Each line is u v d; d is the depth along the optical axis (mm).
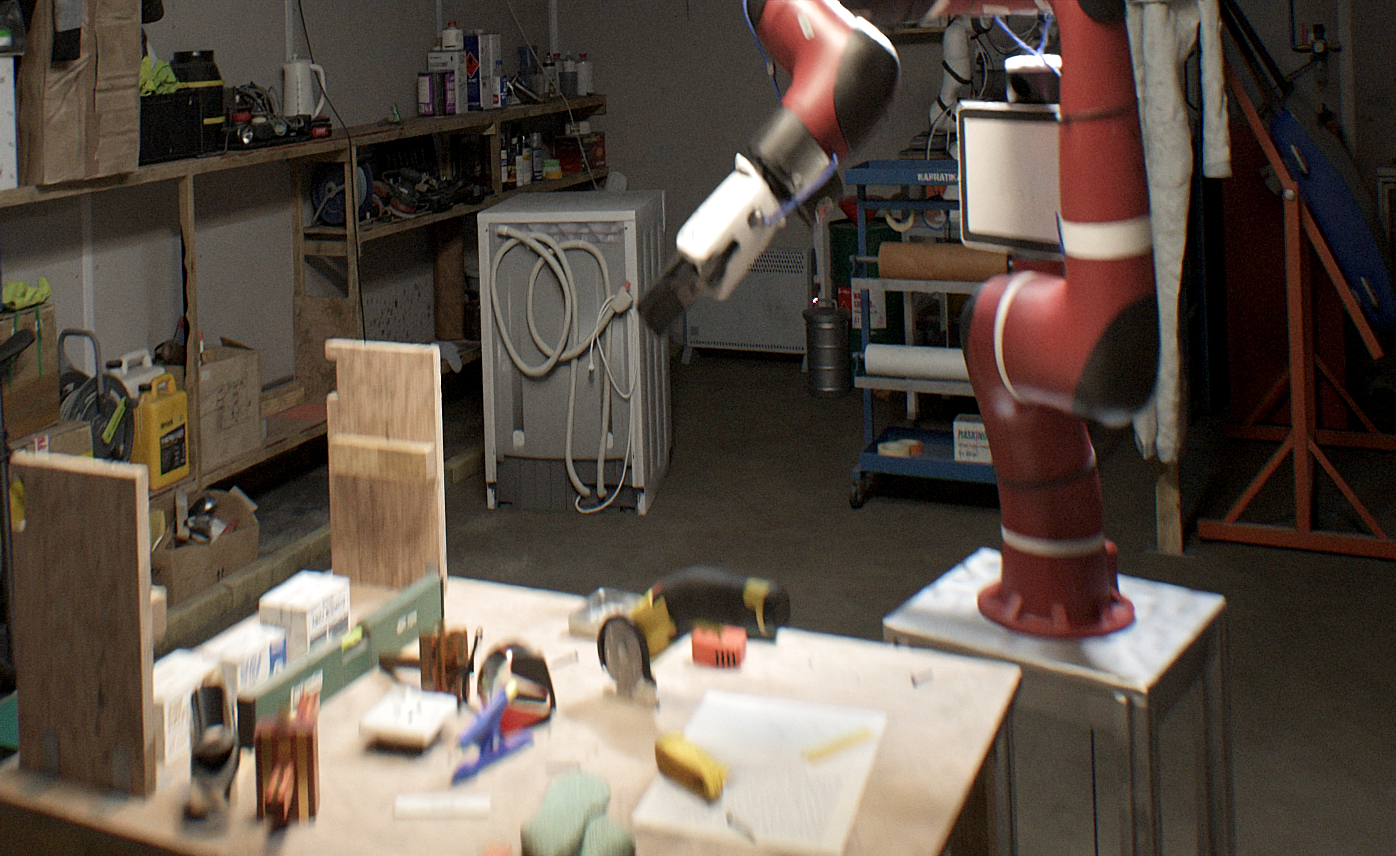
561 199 5956
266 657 1860
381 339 6851
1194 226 6834
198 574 4744
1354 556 4746
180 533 4794
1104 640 2007
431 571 2138
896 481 5724
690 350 7849
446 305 7157
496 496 5670
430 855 1474
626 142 8213
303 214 6371
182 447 5218
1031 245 2098
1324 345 5994
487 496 5664
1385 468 5575
